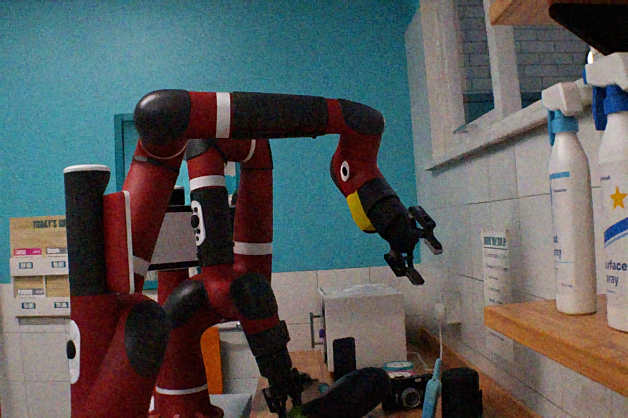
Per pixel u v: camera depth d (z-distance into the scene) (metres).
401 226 1.232
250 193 1.659
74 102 2.434
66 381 2.374
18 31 2.446
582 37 0.747
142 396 1.013
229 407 1.698
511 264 1.368
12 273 2.358
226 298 1.414
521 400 1.312
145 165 1.317
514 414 1.303
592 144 0.942
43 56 2.442
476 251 1.647
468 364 1.698
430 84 2.128
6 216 2.405
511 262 1.367
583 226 0.671
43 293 2.377
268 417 1.528
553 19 0.753
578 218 0.672
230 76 2.451
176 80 2.446
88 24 2.452
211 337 2.322
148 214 1.281
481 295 1.614
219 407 1.666
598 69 0.588
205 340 2.323
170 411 1.545
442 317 1.844
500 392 1.404
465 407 1.358
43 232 2.393
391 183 2.440
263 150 1.648
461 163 1.754
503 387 1.428
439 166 1.976
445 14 2.053
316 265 2.418
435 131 2.120
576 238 0.671
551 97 0.715
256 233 1.655
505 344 1.417
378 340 1.952
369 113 1.259
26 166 2.417
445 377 1.385
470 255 1.708
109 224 1.015
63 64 2.442
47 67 2.440
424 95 2.184
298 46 2.462
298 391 1.431
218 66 2.452
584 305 0.666
